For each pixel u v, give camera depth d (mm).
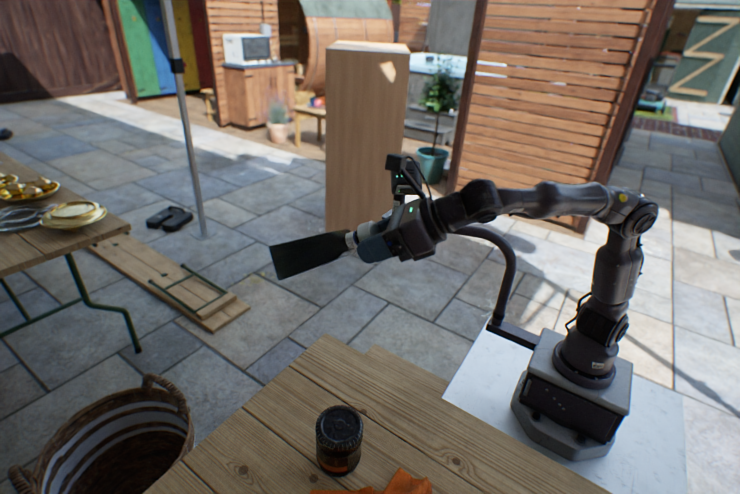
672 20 11809
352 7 7149
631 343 2144
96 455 1363
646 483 868
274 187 3737
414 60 6938
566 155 3082
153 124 5391
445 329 2171
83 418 1285
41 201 1615
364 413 842
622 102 2738
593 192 592
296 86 8571
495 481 732
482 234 921
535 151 3200
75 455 1288
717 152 5664
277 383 897
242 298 2302
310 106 4674
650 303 2465
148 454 1478
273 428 801
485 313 2300
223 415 1643
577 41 2768
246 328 2091
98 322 2072
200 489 693
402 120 2443
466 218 546
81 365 1826
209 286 2340
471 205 537
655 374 1961
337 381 910
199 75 7161
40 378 1752
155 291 2274
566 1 2718
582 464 897
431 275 2607
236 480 709
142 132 5045
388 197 2696
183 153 4433
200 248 2745
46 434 1532
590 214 616
